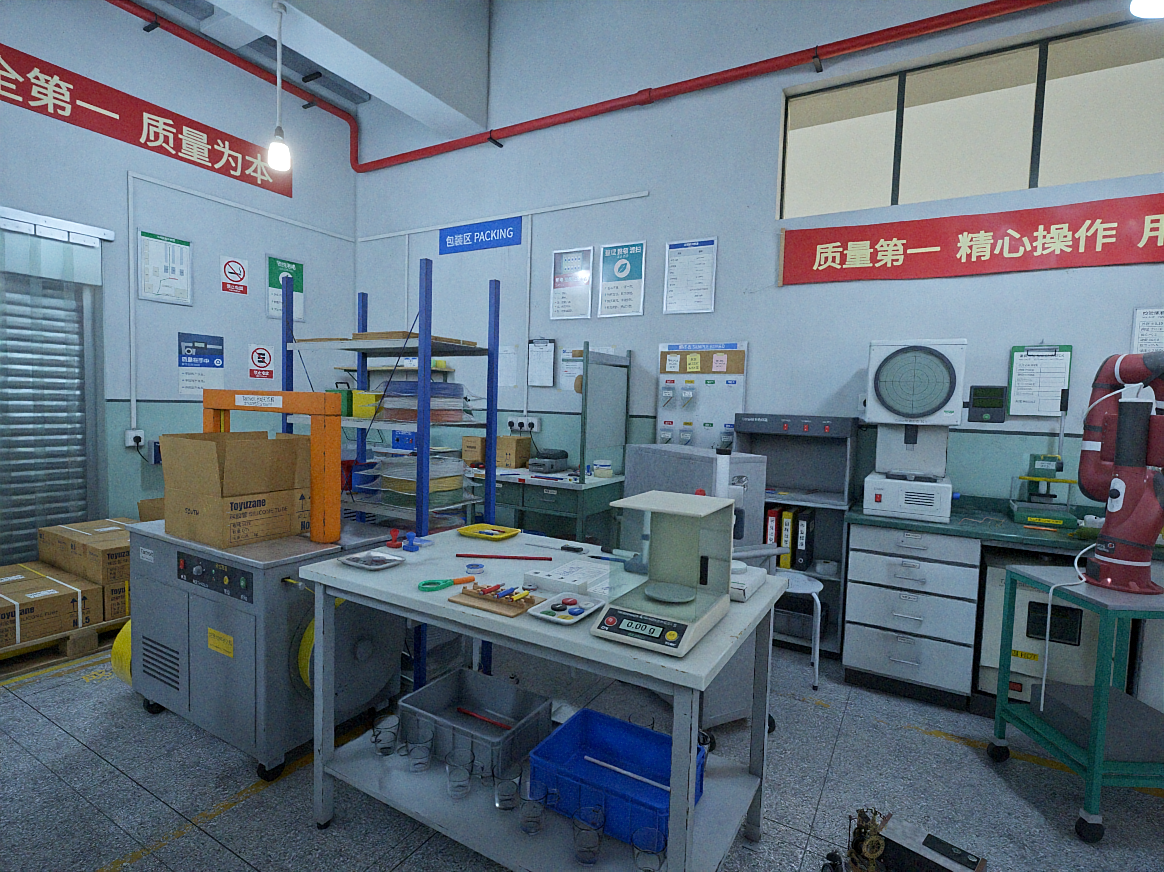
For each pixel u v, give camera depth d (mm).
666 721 2390
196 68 4024
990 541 2436
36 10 3307
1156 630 2174
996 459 2914
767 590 1610
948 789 2015
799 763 2136
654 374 3814
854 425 3032
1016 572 2107
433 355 2843
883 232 3109
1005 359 2882
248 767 2014
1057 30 2777
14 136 3259
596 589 1570
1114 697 2034
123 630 2419
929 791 2001
